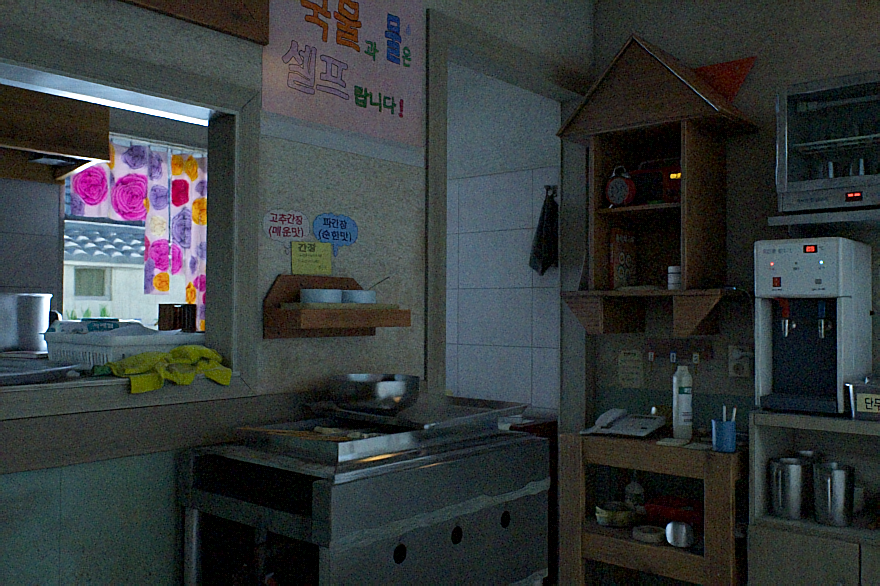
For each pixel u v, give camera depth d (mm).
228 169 1951
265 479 1778
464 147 3639
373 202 2310
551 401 3314
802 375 2484
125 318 7453
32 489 1585
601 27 3248
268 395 2007
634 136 2894
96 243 7425
